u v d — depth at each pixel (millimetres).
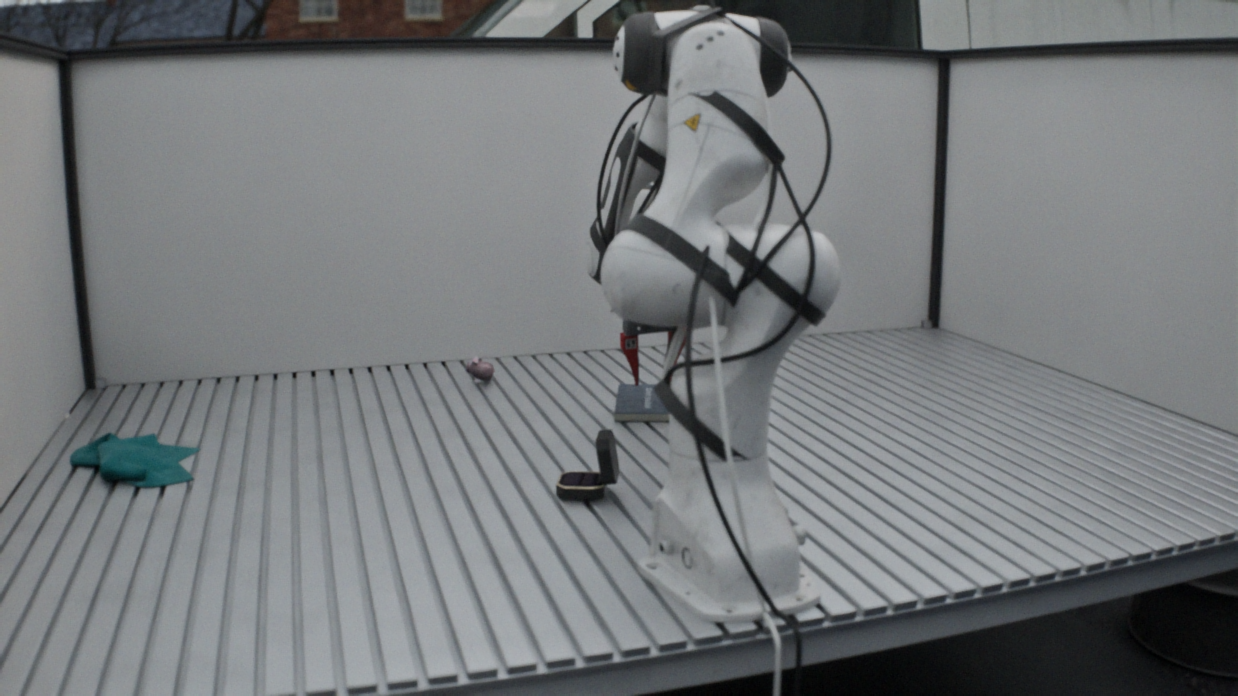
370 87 2027
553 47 2120
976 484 1465
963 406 1850
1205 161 1681
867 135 2377
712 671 1069
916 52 2354
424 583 1159
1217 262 1676
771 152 1152
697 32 1175
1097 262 1970
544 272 2216
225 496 1411
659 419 1767
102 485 1440
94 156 1891
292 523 1338
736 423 1129
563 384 2011
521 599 1123
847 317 2461
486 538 1299
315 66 1986
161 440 1651
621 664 1022
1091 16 2948
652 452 1636
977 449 1613
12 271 1482
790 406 1862
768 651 1084
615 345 2300
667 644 1033
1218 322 1684
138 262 1959
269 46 1936
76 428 1716
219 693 937
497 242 2172
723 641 1057
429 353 2178
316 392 1994
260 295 2047
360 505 1388
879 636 1126
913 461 1562
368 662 984
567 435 1696
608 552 1247
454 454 1600
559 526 1325
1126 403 1859
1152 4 3011
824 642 1104
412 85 2051
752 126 1135
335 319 2103
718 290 1089
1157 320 1826
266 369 2081
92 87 1862
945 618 1149
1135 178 1849
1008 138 2203
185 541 1255
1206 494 1396
